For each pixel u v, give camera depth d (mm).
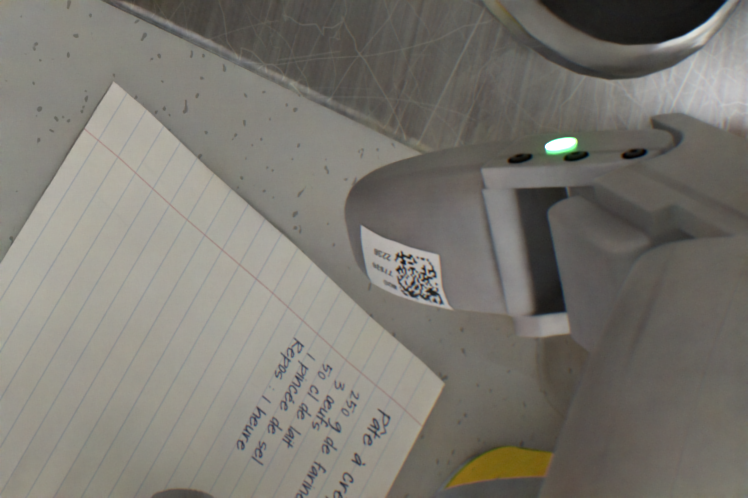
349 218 254
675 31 520
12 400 400
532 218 231
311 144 454
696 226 188
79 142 412
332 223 458
